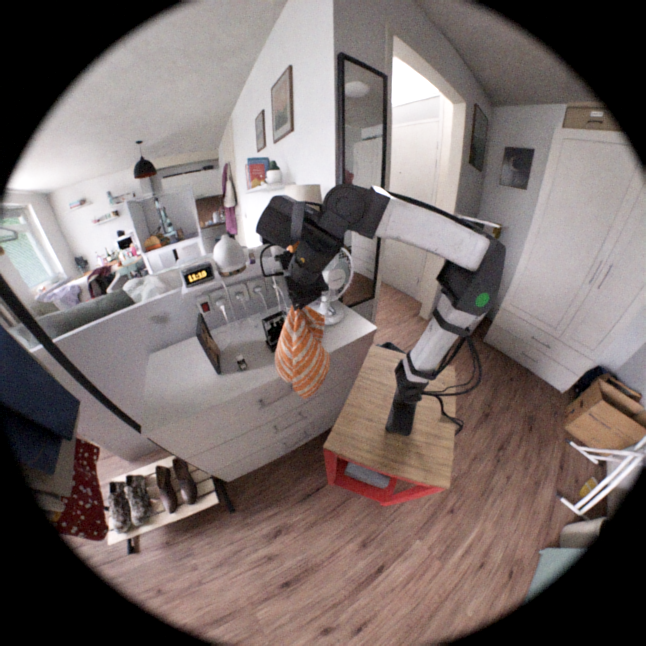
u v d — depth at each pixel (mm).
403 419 457
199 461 566
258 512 692
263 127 1014
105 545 347
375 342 1790
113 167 1767
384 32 390
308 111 648
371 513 700
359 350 806
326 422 998
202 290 612
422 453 383
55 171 1003
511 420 995
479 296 253
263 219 235
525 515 503
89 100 503
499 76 638
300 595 387
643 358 579
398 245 2369
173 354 652
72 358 427
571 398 984
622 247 507
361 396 536
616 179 417
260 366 626
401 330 1925
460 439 974
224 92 1073
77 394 469
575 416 753
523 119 893
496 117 1066
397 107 1475
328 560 518
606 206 520
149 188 2402
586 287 771
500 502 604
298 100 659
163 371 576
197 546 494
